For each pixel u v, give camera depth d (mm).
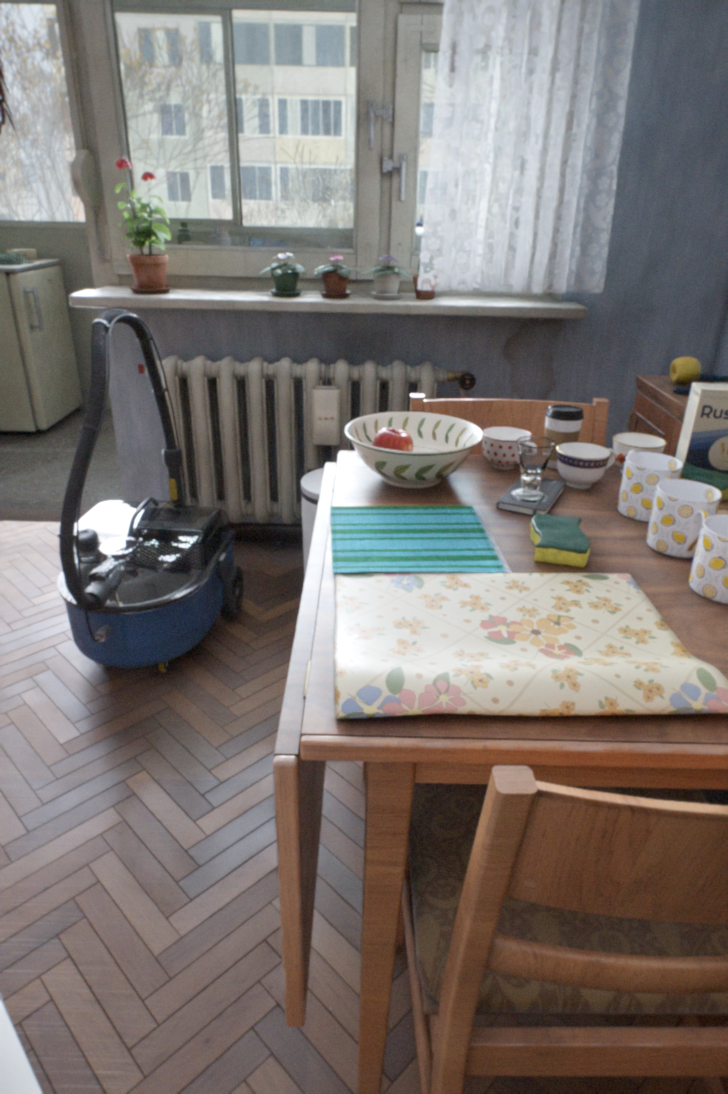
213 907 1291
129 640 1770
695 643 762
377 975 840
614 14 1766
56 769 1591
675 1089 1041
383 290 2218
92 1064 1053
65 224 3849
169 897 1307
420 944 752
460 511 1069
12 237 3873
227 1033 1096
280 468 2386
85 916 1271
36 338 3599
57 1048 1072
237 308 2168
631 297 2288
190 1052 1071
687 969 574
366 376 2237
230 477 2388
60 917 1266
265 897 1311
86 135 2192
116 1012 1121
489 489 1161
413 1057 1072
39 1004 1129
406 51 2093
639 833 450
